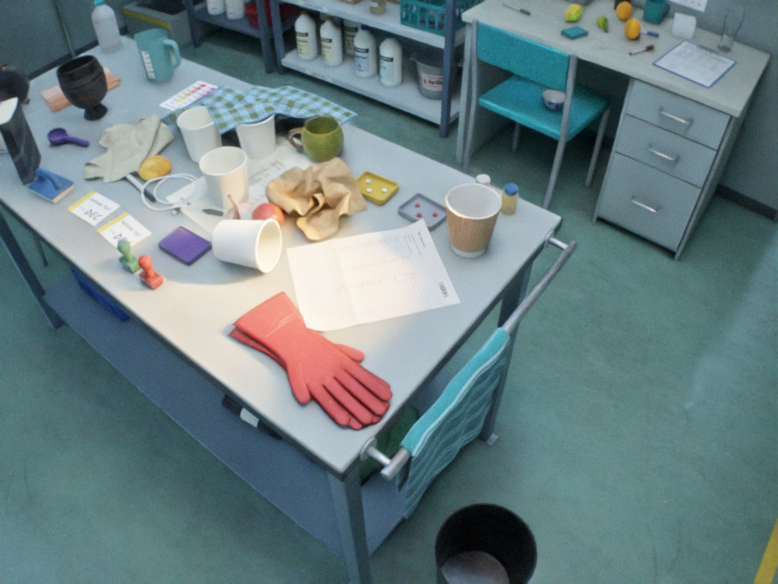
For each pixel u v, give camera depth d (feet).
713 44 7.157
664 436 6.142
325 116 4.466
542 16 7.512
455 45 8.682
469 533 5.109
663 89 6.520
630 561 5.273
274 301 3.523
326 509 5.086
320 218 4.054
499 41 6.822
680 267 7.799
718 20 7.280
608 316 7.250
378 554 5.391
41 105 5.285
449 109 9.415
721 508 5.569
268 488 5.212
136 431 6.234
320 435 3.010
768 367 6.690
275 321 3.423
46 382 6.636
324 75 10.588
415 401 5.807
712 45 7.134
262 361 3.314
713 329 7.090
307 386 3.139
